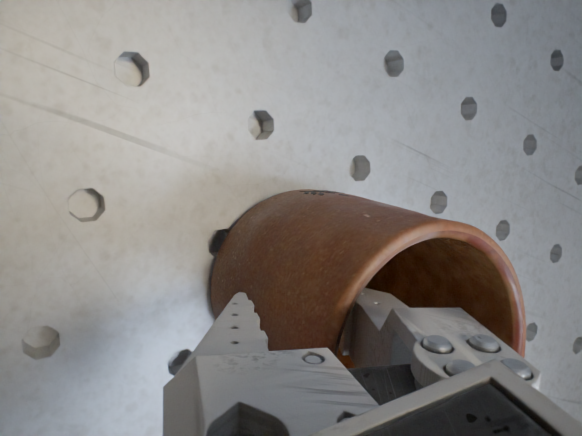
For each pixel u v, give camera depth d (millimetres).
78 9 168
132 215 186
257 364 91
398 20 230
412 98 240
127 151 182
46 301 176
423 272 198
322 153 221
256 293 163
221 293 189
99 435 191
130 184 184
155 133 185
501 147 274
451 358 91
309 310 138
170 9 182
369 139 232
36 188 169
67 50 168
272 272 159
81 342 183
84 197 188
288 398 81
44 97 167
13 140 164
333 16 214
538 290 308
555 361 327
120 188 182
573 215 314
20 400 176
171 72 185
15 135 164
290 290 147
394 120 237
